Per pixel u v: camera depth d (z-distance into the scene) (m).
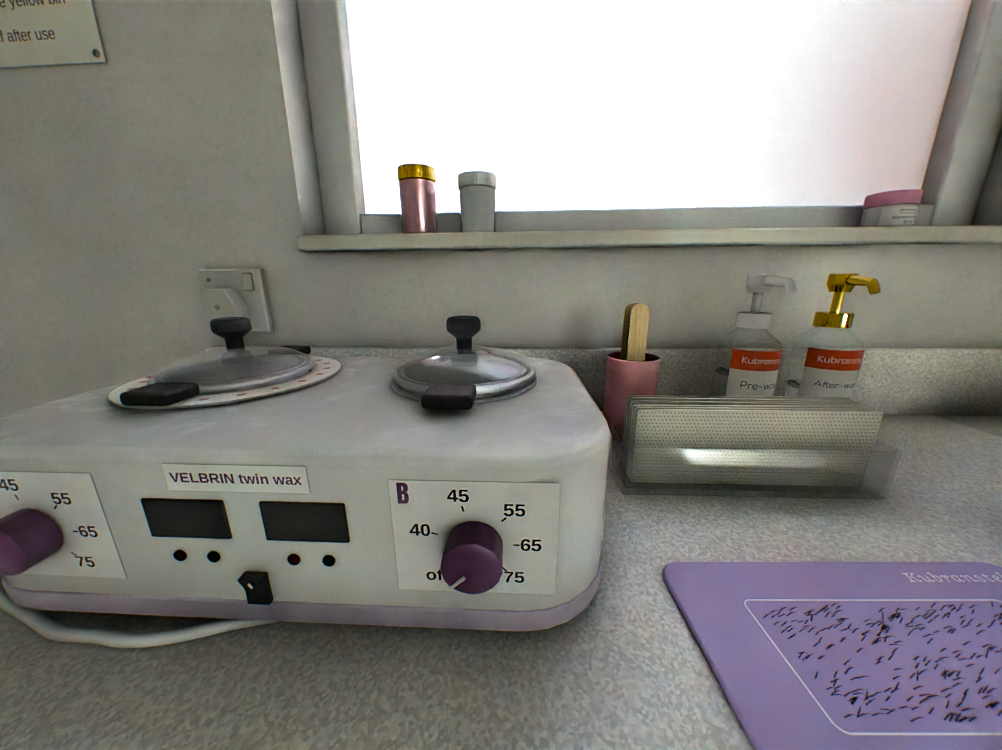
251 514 0.171
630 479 0.316
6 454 0.170
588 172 0.502
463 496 0.161
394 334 0.496
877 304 0.453
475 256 0.463
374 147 0.508
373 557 0.174
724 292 0.459
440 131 0.498
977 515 0.274
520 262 0.462
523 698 0.158
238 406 0.223
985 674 0.161
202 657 0.176
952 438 0.404
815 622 0.186
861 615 0.190
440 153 0.505
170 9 0.408
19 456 0.169
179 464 0.165
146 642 0.178
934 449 0.379
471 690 0.161
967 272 0.438
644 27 0.455
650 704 0.155
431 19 0.464
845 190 0.492
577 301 0.471
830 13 0.442
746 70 0.462
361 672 0.169
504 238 0.435
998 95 0.434
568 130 0.490
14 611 0.195
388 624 0.183
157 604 0.188
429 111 0.492
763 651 0.172
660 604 0.202
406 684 0.163
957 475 0.329
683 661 0.172
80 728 0.147
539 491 0.159
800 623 0.186
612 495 0.305
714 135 0.483
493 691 0.160
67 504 0.174
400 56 0.477
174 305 0.500
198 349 0.516
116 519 0.175
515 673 0.168
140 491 0.170
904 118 0.467
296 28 0.448
